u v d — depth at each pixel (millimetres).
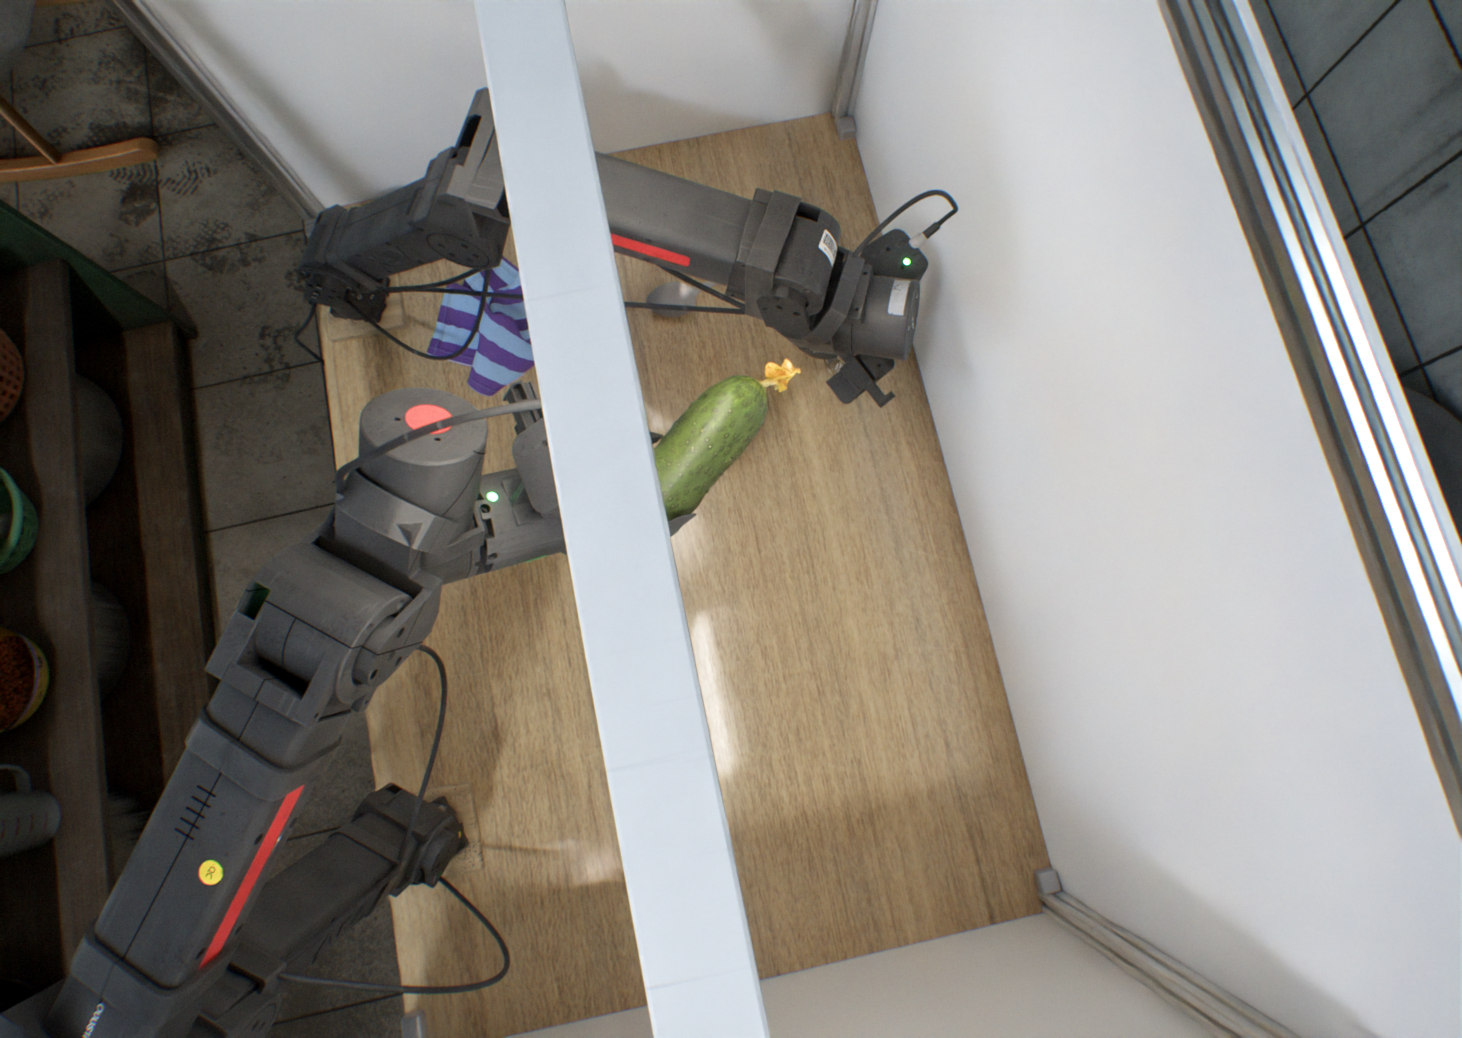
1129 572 569
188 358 1922
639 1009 810
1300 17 1134
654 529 303
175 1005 399
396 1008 1647
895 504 918
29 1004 408
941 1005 672
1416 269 1049
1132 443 532
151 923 399
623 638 295
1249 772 476
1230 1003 531
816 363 950
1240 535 442
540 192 330
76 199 2005
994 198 660
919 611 894
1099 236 520
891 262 732
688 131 995
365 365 950
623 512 304
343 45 768
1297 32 1145
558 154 334
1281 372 388
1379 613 358
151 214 1996
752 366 950
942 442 921
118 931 400
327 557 431
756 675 881
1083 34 490
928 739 868
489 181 576
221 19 714
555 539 520
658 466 584
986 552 851
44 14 2112
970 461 844
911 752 865
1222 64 361
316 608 406
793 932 830
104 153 1945
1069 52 509
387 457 412
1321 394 343
